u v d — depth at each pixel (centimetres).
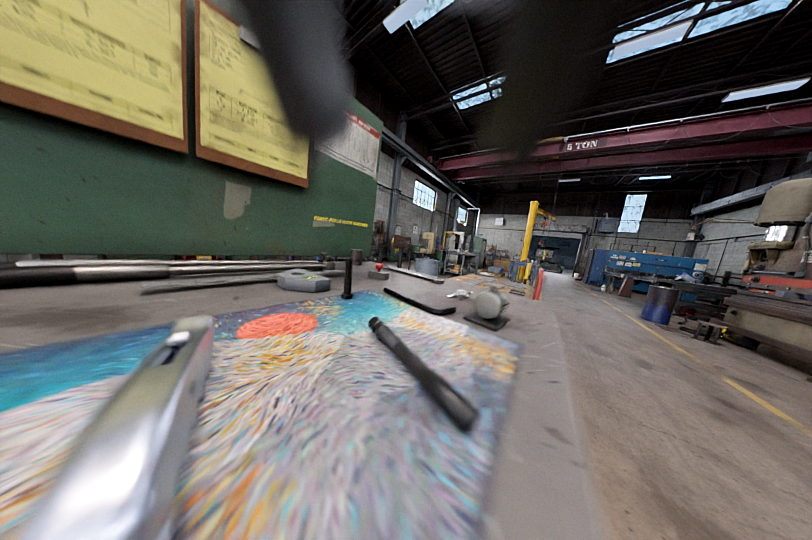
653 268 790.9
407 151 804.2
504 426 10.4
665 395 136.7
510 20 427.6
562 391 13.9
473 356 17.6
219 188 40.1
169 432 5.3
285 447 8.0
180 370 7.2
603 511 66.1
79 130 26.0
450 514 6.5
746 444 99.1
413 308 29.0
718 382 161.3
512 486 7.6
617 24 390.2
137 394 5.8
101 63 25.2
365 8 438.8
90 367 10.3
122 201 30.3
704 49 413.2
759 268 271.7
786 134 474.3
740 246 763.3
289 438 8.4
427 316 26.4
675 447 94.3
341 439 8.7
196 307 19.9
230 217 42.6
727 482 78.6
